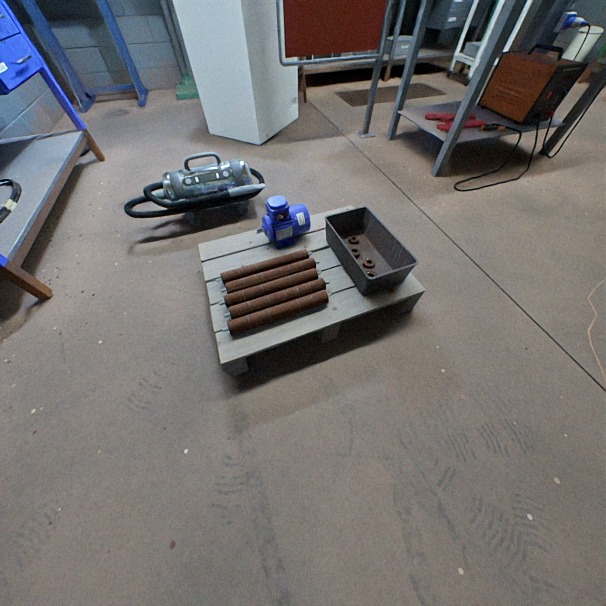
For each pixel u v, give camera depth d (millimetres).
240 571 580
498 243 1244
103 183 1663
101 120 2378
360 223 1070
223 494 665
